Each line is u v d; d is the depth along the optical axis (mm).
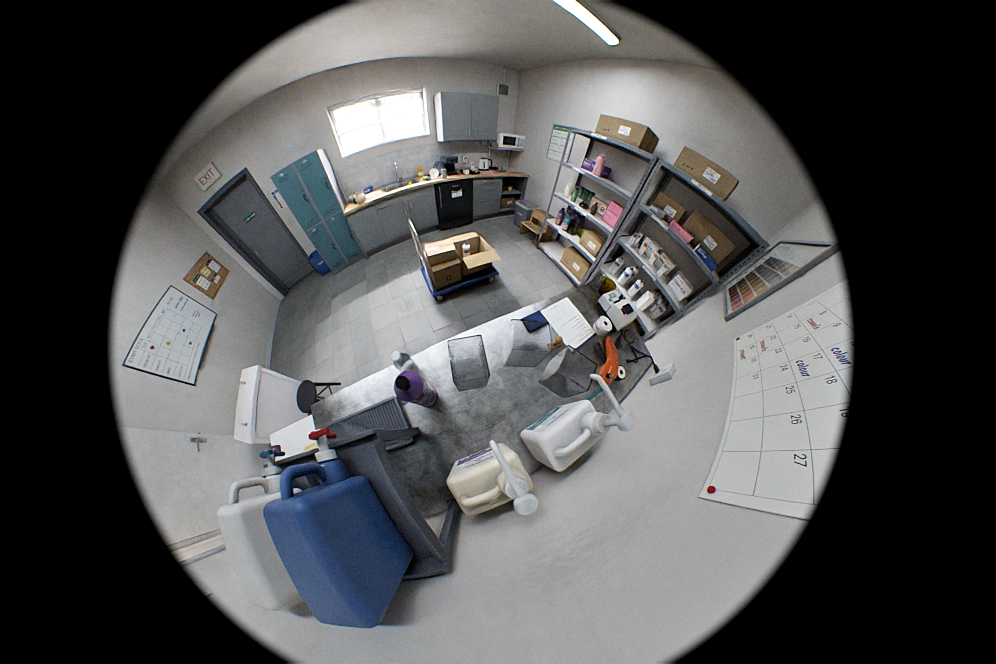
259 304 1355
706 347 314
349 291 1930
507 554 176
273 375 855
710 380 208
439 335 1707
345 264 2072
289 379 1053
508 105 978
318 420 531
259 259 1181
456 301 1868
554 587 75
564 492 314
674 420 242
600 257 1438
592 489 261
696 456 117
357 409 576
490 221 2594
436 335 1706
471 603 76
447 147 1478
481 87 678
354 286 1964
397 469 498
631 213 856
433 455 534
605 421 323
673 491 106
